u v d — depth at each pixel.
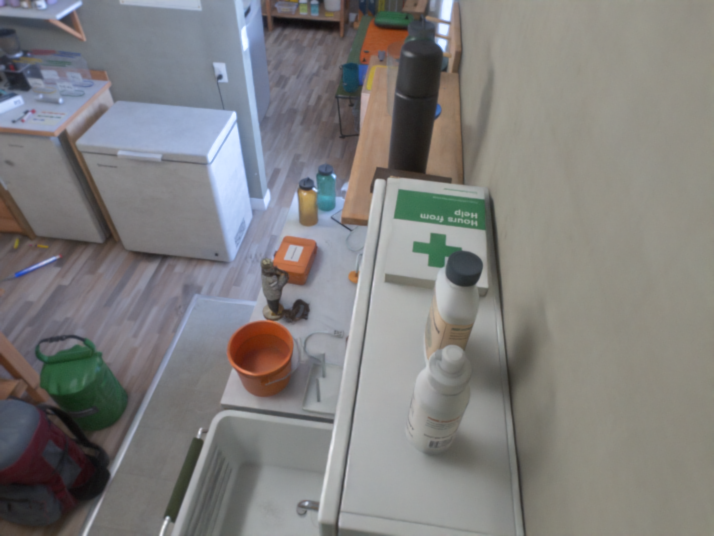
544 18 0.500
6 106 2.633
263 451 1.608
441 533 0.376
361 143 1.044
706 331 0.196
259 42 4.029
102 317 2.805
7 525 2.032
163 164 2.580
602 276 0.296
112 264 3.103
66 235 3.163
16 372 2.218
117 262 3.116
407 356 0.489
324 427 1.449
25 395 2.449
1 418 1.714
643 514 0.225
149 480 2.174
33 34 2.782
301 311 1.756
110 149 2.550
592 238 0.318
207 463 1.392
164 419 2.378
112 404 2.280
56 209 2.995
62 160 2.707
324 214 2.142
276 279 1.573
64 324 2.763
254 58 3.936
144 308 2.859
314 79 5.023
